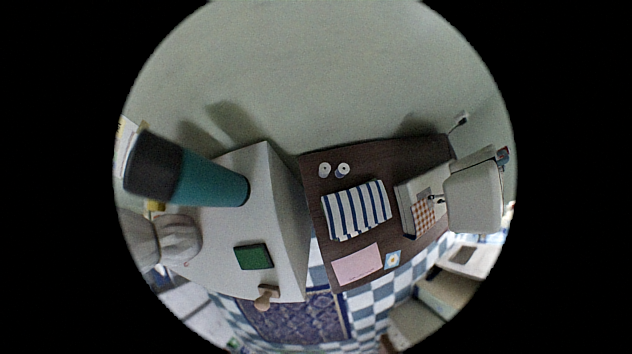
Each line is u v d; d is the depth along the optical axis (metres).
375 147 0.351
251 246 0.154
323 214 0.294
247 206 0.183
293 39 0.069
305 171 0.327
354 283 0.229
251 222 0.175
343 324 0.539
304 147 0.336
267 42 0.065
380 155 0.343
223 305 0.530
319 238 0.275
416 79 0.124
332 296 0.719
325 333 0.473
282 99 0.155
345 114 0.226
